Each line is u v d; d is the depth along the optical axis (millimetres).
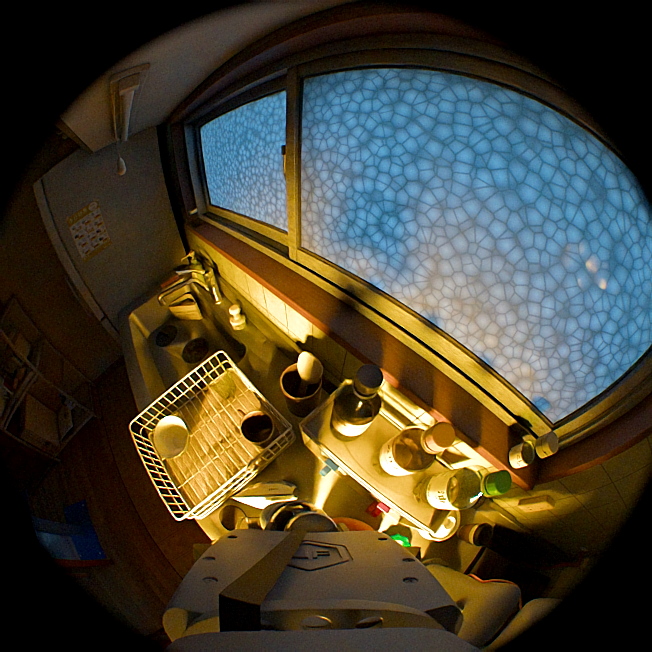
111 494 753
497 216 172
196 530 807
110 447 981
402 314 368
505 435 275
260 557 57
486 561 271
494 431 282
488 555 283
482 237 203
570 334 158
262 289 579
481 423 293
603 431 110
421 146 177
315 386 585
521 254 174
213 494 332
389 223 291
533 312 196
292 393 607
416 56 67
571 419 178
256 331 748
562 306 156
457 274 261
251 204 558
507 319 234
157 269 907
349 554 66
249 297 695
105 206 468
